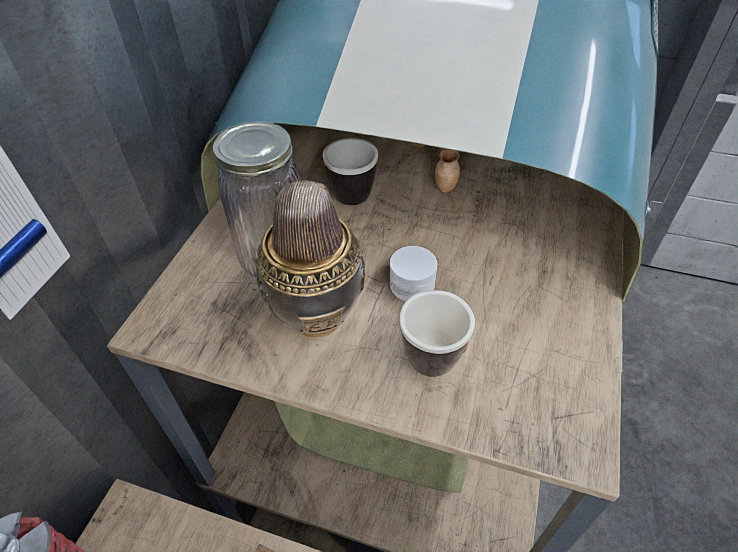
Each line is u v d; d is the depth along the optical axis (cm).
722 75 171.2
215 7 92.9
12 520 55.6
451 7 81.2
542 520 167.8
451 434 68.4
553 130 73.4
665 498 171.5
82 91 70.2
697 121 183.7
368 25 82.6
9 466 75.0
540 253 89.0
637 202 73.6
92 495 92.2
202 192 106.8
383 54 80.5
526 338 77.9
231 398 135.9
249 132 73.3
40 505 82.7
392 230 93.3
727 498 171.2
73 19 65.7
